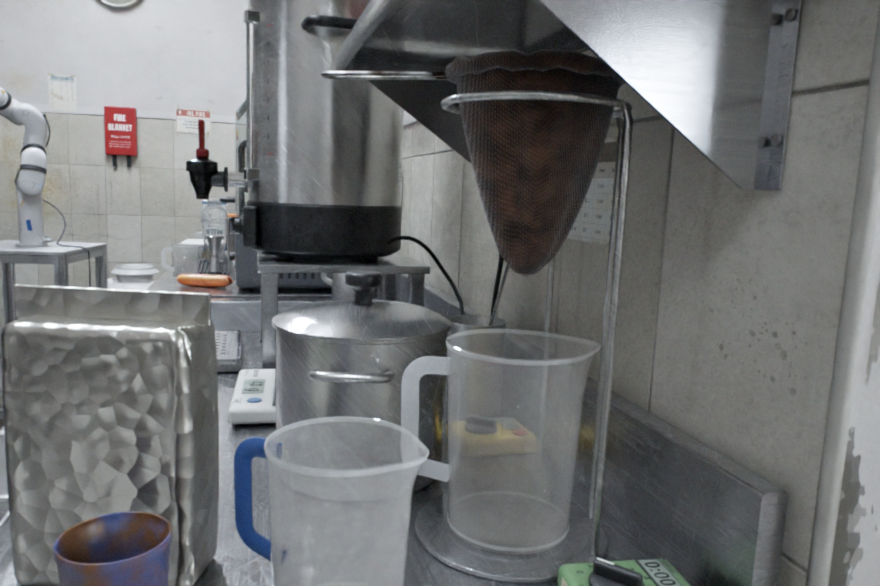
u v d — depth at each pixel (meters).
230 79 4.375
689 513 0.504
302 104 0.982
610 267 0.562
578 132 0.491
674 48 0.434
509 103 0.483
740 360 0.496
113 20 4.159
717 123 0.450
